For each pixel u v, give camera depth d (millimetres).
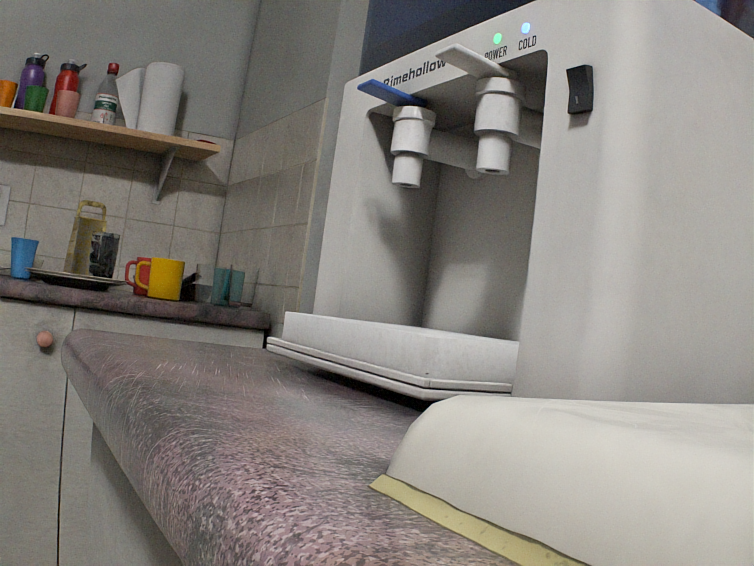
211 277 2313
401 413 306
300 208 1755
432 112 462
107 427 284
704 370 320
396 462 169
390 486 164
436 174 537
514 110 380
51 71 2050
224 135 2318
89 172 2123
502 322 453
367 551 121
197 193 2284
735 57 331
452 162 480
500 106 378
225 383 327
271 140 2014
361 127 512
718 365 325
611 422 137
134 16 2161
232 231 2212
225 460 180
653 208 300
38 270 1583
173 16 2221
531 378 325
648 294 299
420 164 464
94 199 2133
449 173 528
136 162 2190
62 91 1908
